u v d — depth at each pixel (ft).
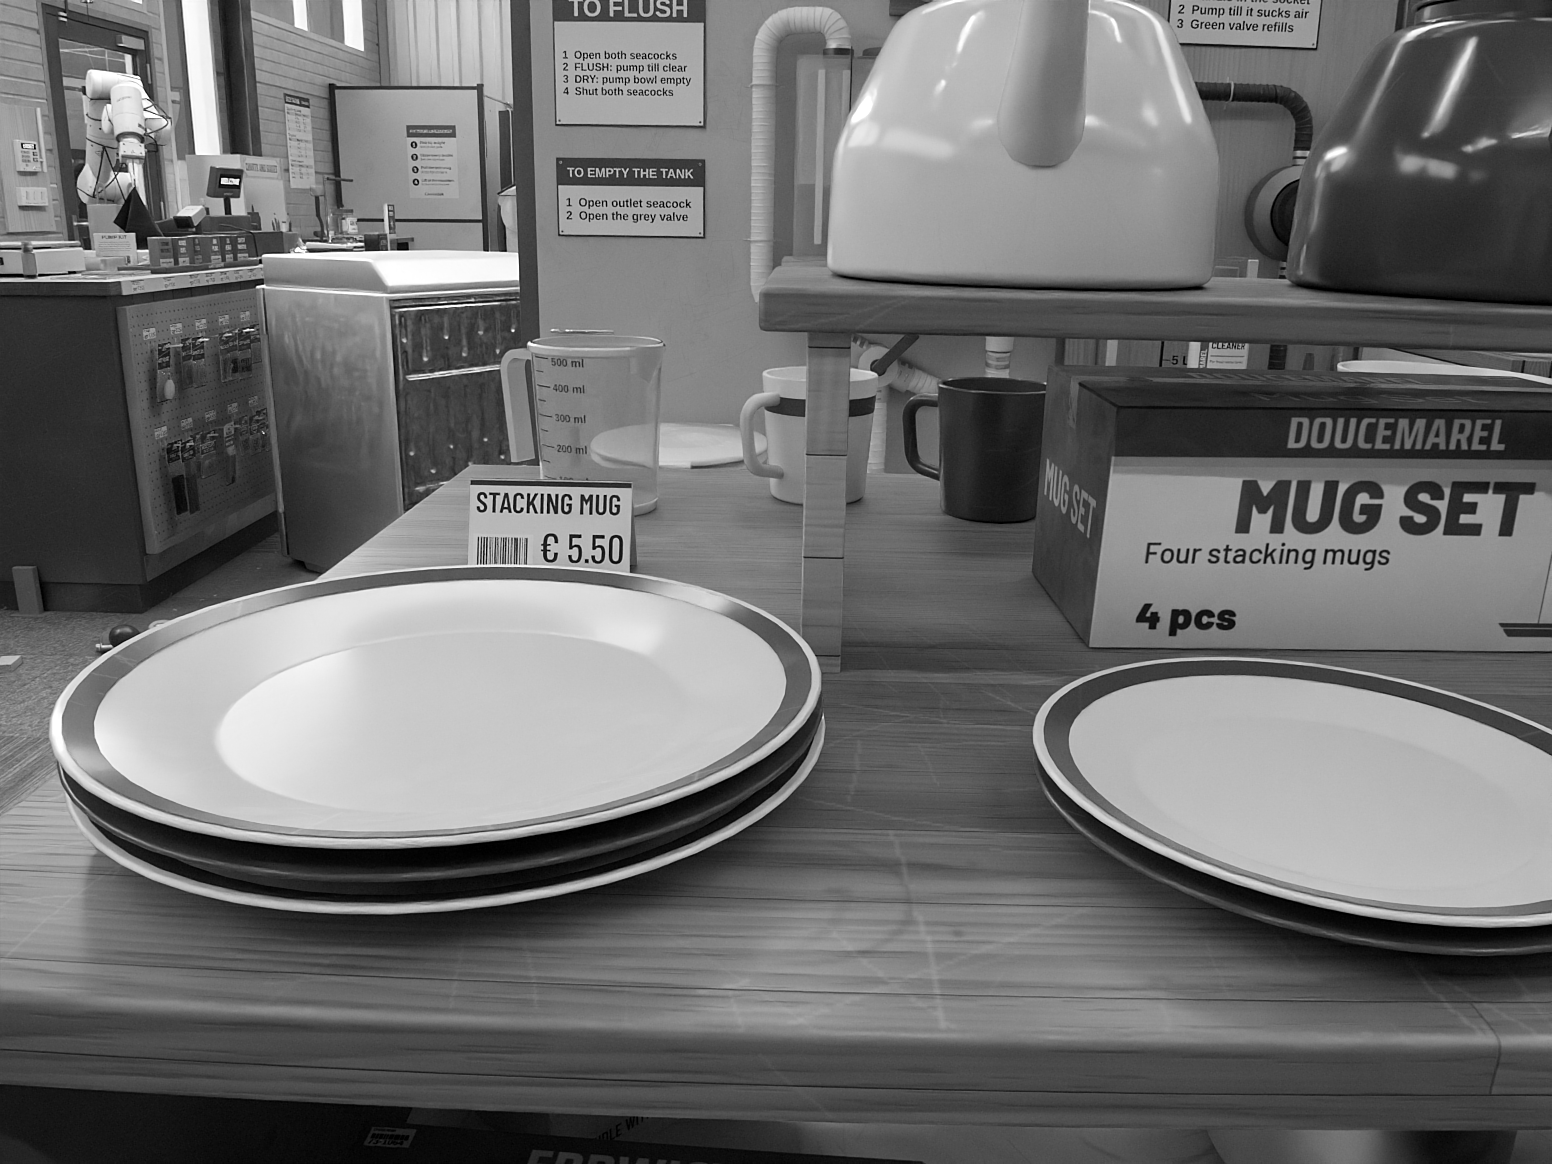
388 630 1.655
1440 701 1.508
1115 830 1.246
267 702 1.420
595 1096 1.013
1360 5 7.755
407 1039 1.001
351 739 1.329
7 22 19.152
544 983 1.045
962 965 1.082
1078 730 1.418
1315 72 7.881
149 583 11.214
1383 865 1.171
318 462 11.898
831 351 1.642
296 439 12.018
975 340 8.436
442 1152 1.767
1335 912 1.125
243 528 13.137
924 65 1.678
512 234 29.058
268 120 29.016
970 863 1.256
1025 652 1.877
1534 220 1.614
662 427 8.074
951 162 1.632
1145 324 1.591
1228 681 1.585
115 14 22.243
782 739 1.237
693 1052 0.998
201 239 12.318
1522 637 1.901
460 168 33.141
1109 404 1.839
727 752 1.239
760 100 7.808
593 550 2.199
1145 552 1.857
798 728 1.271
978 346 8.447
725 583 2.200
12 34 19.283
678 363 8.525
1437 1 1.762
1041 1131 2.468
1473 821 1.263
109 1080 1.022
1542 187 1.602
